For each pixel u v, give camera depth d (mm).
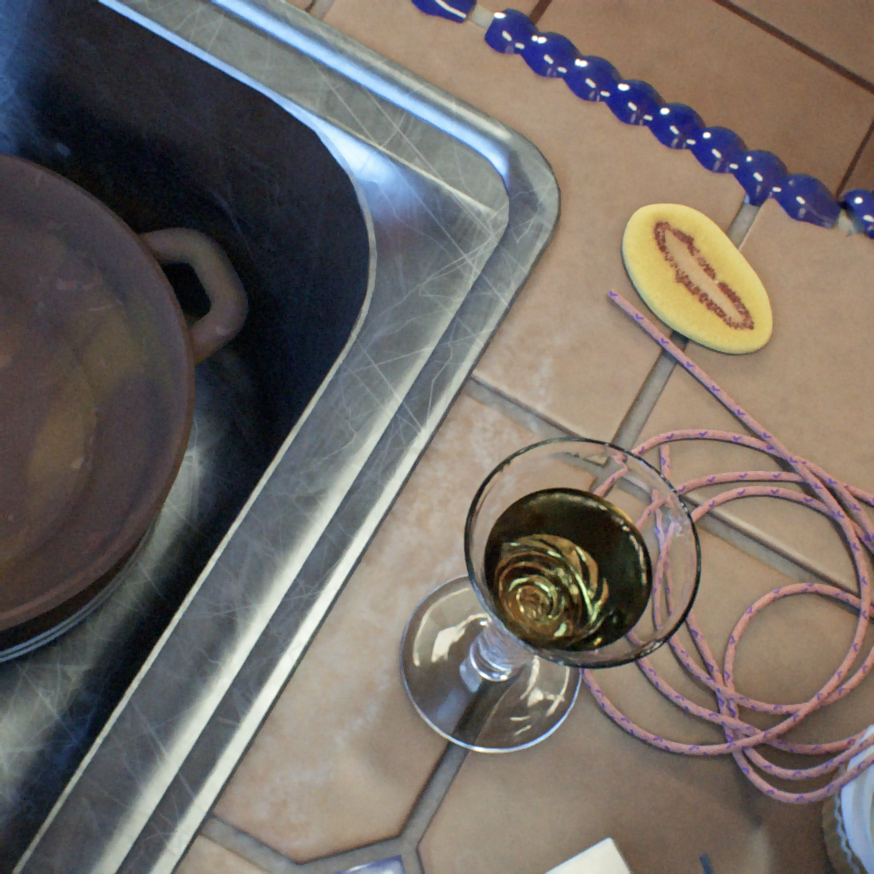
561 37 688
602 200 666
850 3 1887
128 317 738
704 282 656
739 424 644
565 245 657
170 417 705
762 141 1805
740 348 650
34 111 733
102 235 727
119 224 721
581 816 583
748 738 595
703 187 676
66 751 719
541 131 672
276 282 734
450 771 583
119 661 736
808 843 593
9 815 708
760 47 1846
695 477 633
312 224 688
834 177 1806
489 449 623
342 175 652
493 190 656
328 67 662
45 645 736
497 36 680
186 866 555
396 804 573
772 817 594
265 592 587
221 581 586
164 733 565
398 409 617
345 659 587
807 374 656
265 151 681
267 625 582
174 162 716
